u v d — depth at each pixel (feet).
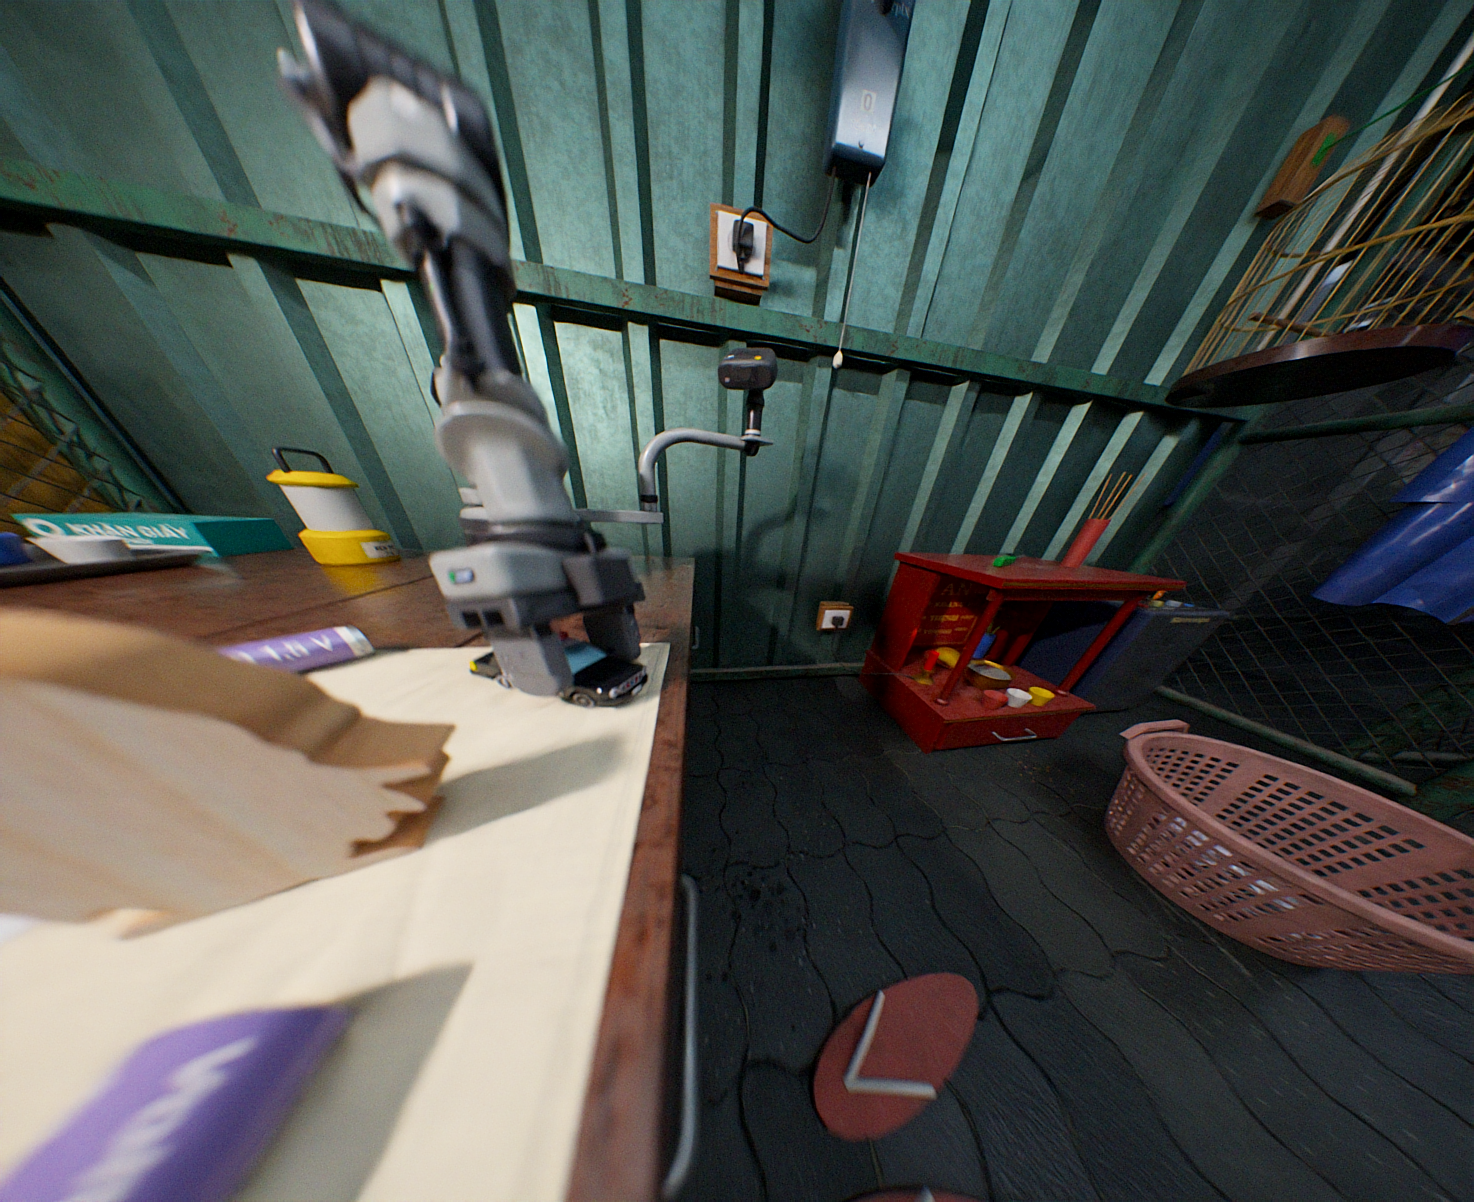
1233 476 6.148
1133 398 2.749
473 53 1.454
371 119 0.431
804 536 2.994
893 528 3.202
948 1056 1.200
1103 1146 1.065
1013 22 1.732
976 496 3.162
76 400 1.754
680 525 2.810
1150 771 1.813
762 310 2.017
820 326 2.111
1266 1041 1.310
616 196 1.741
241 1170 0.182
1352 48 1.978
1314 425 2.776
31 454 1.718
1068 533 3.535
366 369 1.974
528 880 0.362
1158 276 2.396
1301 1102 1.173
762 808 2.189
